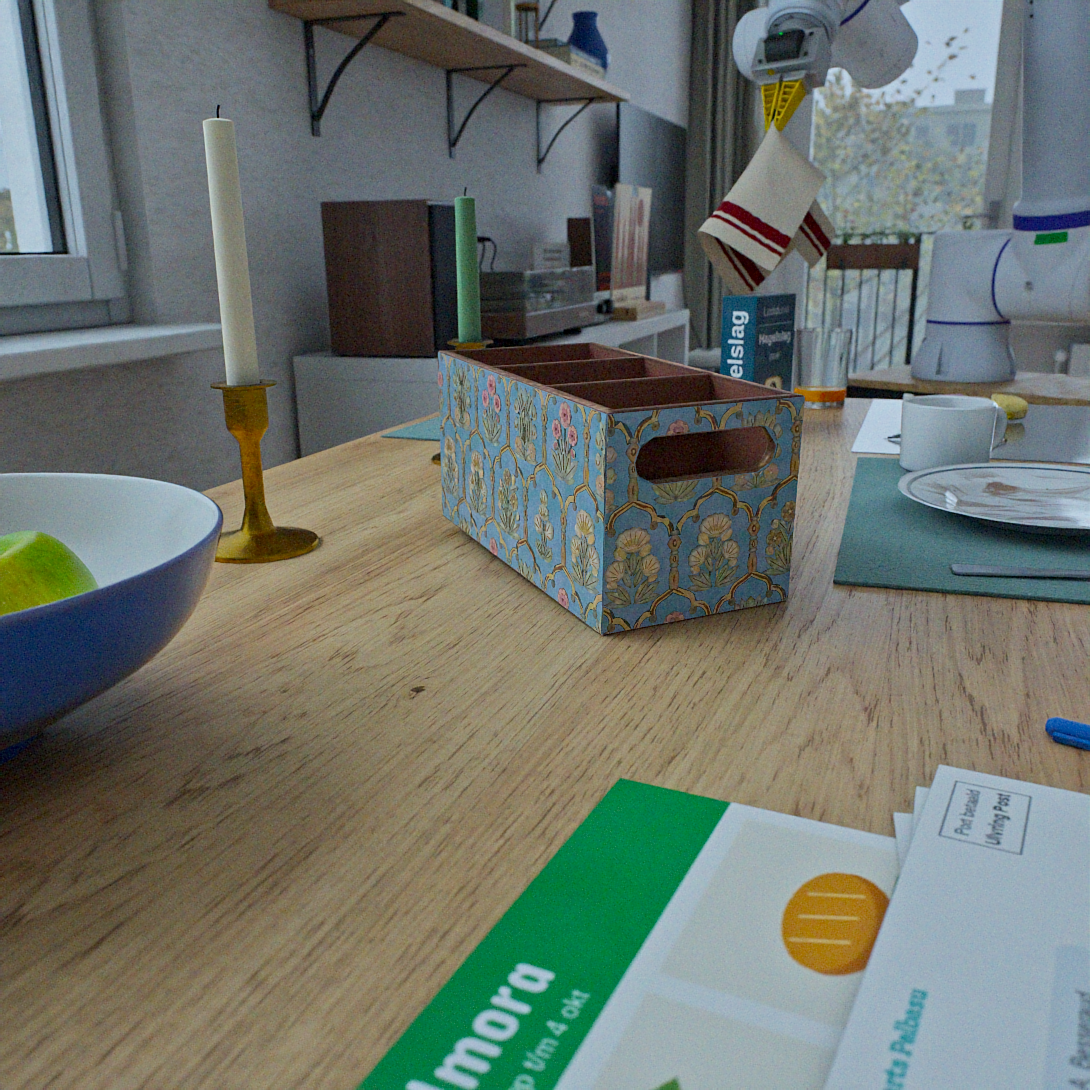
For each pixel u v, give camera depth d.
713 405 0.544
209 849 0.364
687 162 4.559
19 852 0.364
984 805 0.373
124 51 1.443
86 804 0.395
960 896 0.322
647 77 3.860
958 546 0.700
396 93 2.142
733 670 0.510
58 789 0.406
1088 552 0.682
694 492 0.555
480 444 0.680
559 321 2.055
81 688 0.371
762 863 0.349
